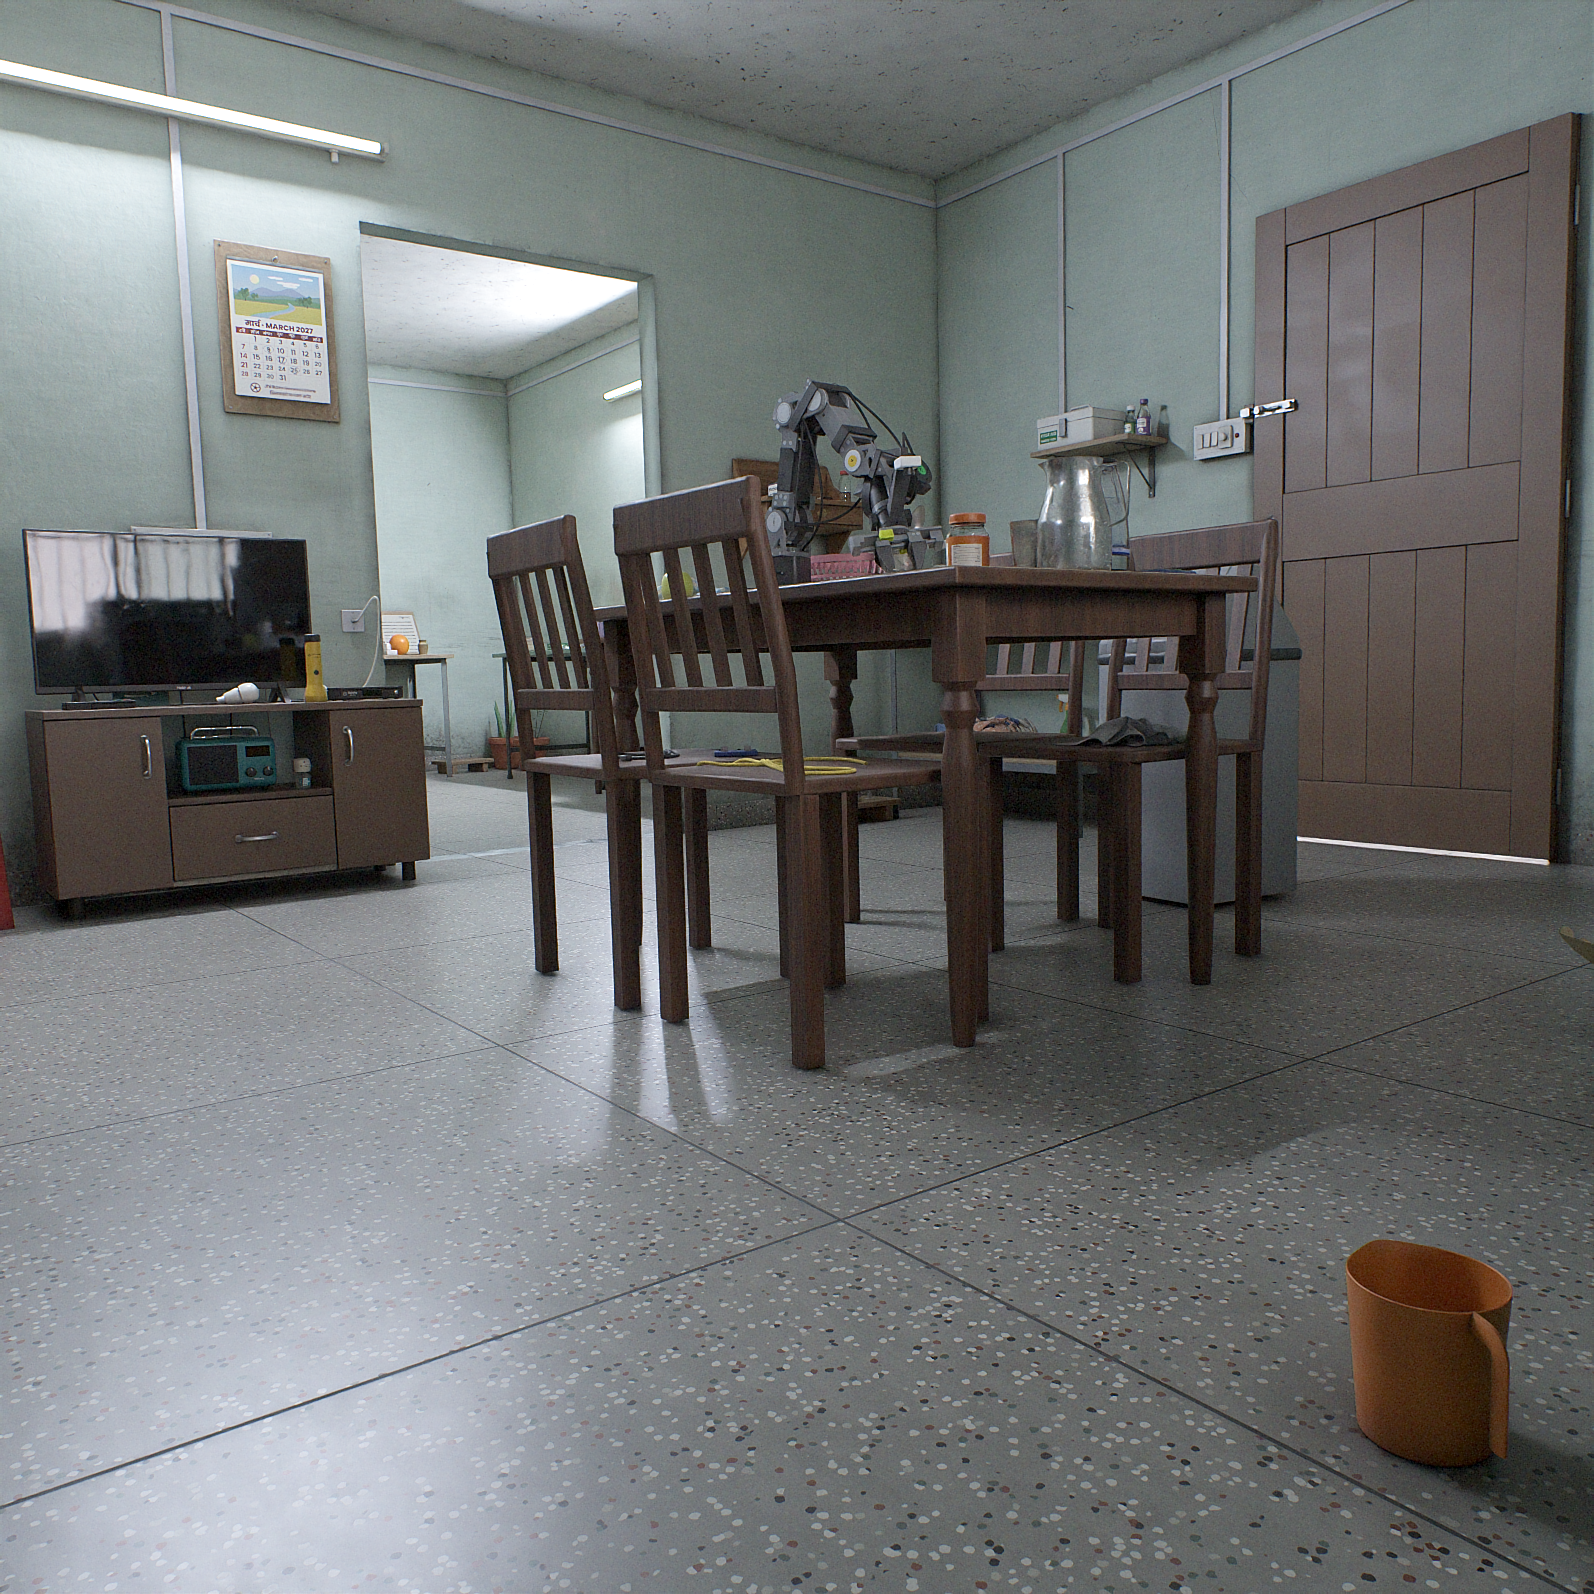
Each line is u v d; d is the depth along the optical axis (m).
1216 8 4.141
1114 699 2.929
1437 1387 0.960
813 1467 0.992
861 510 5.104
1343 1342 1.153
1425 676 3.980
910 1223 1.424
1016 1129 1.705
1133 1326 1.190
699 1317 1.228
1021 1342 1.167
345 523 4.165
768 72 4.501
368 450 4.192
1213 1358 1.132
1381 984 2.410
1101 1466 0.984
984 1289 1.268
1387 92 3.968
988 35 4.281
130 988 2.644
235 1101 1.905
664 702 2.156
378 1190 1.556
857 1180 1.548
